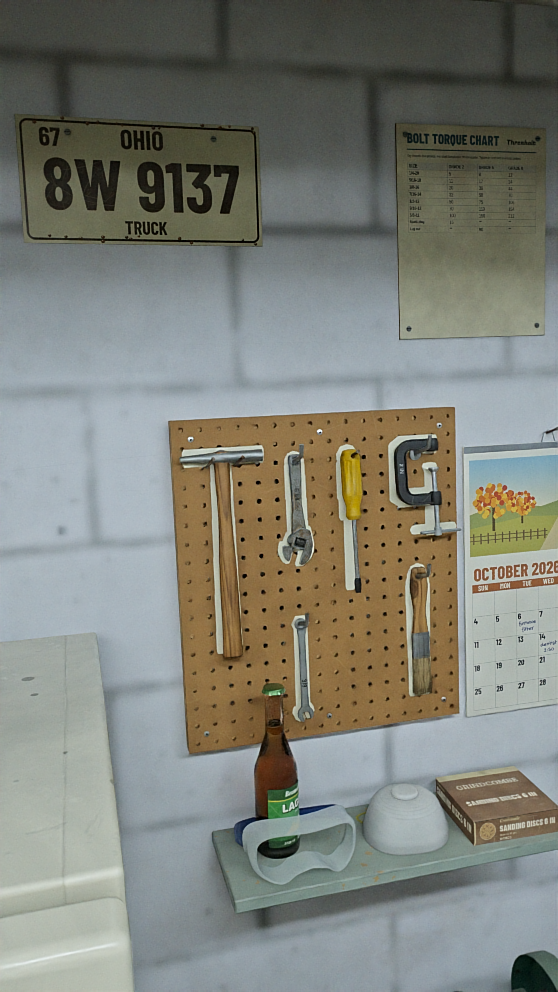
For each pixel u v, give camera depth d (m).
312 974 1.246
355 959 1.261
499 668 1.259
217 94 1.062
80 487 1.076
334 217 1.119
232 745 1.144
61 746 0.727
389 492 1.160
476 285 1.180
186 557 1.097
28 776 0.673
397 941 1.277
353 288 1.138
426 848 1.099
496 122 1.162
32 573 1.073
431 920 1.288
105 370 1.067
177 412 1.096
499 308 1.193
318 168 1.106
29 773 0.678
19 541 1.065
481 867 1.300
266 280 1.106
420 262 1.154
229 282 1.094
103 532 1.090
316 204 1.111
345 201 1.121
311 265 1.119
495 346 1.202
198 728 1.129
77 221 1.036
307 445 1.121
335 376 1.146
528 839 1.124
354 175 1.120
